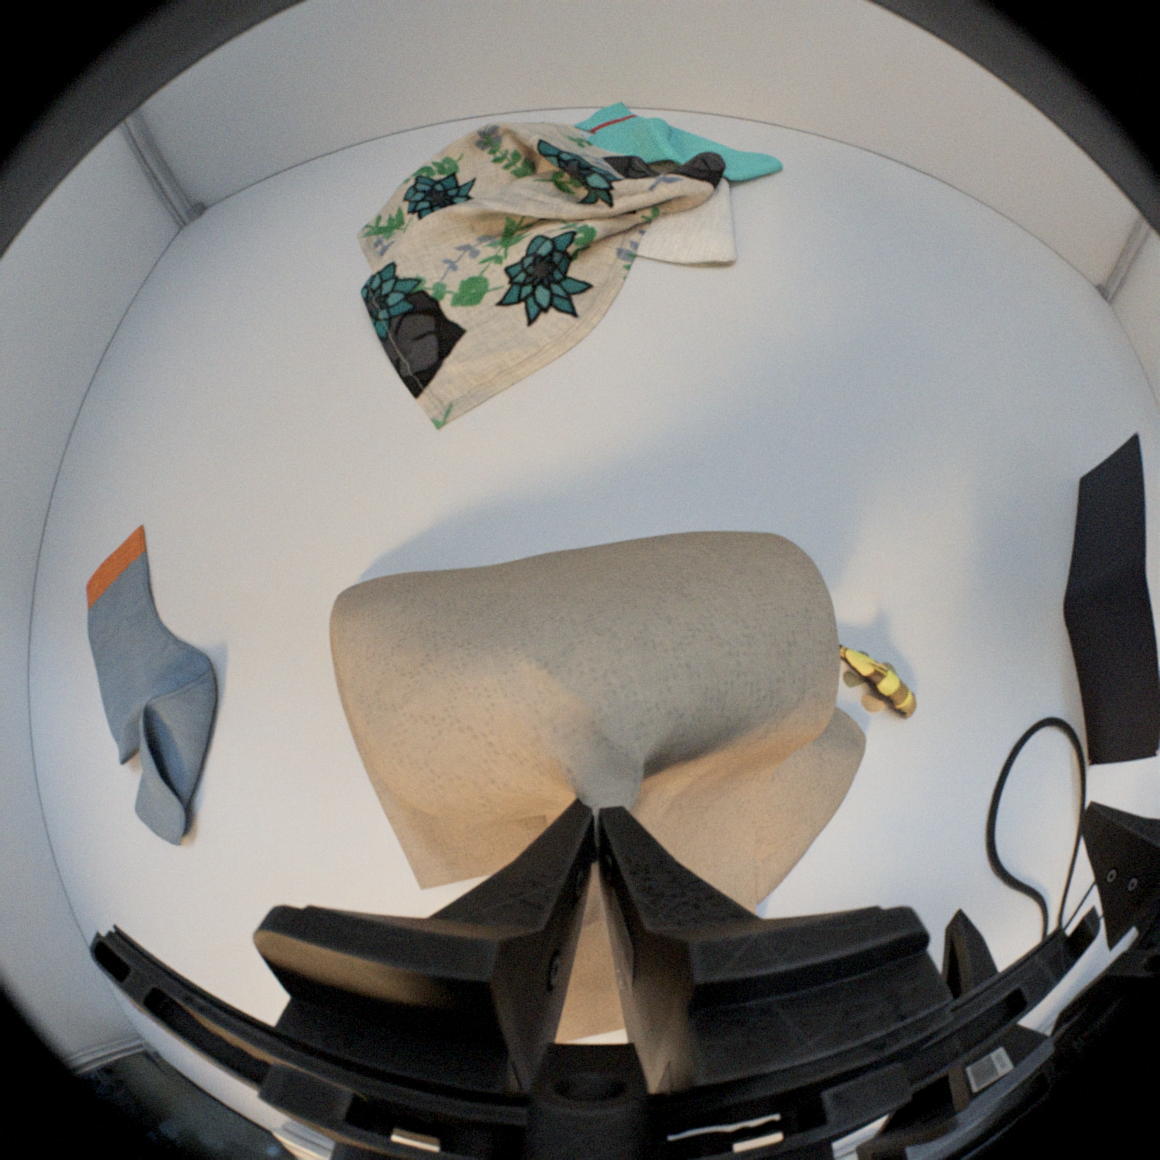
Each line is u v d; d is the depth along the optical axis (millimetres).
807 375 244
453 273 270
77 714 221
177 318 303
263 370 270
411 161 325
